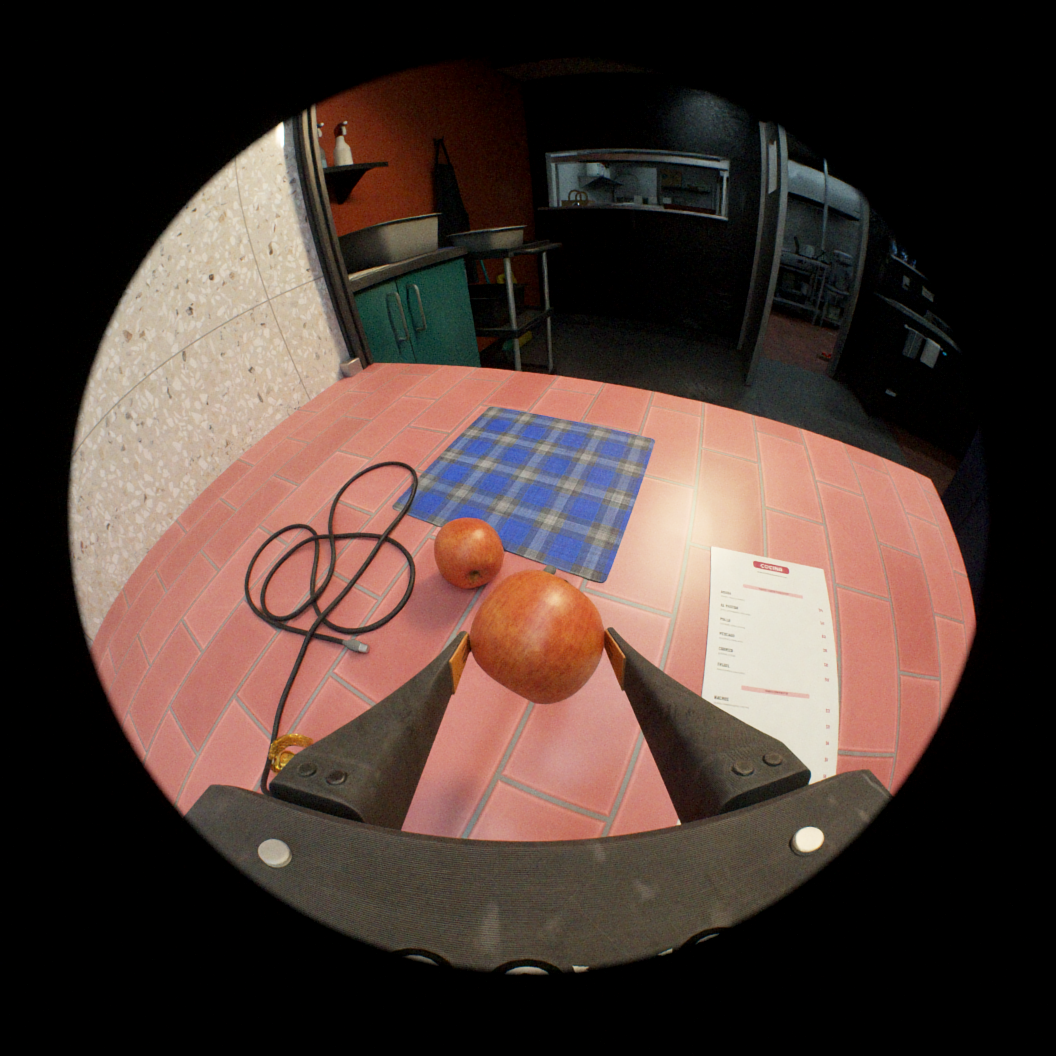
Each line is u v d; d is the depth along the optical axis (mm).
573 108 1536
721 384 2090
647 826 174
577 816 186
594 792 197
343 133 702
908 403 1520
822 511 350
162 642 279
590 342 2676
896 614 240
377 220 1240
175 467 429
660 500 385
